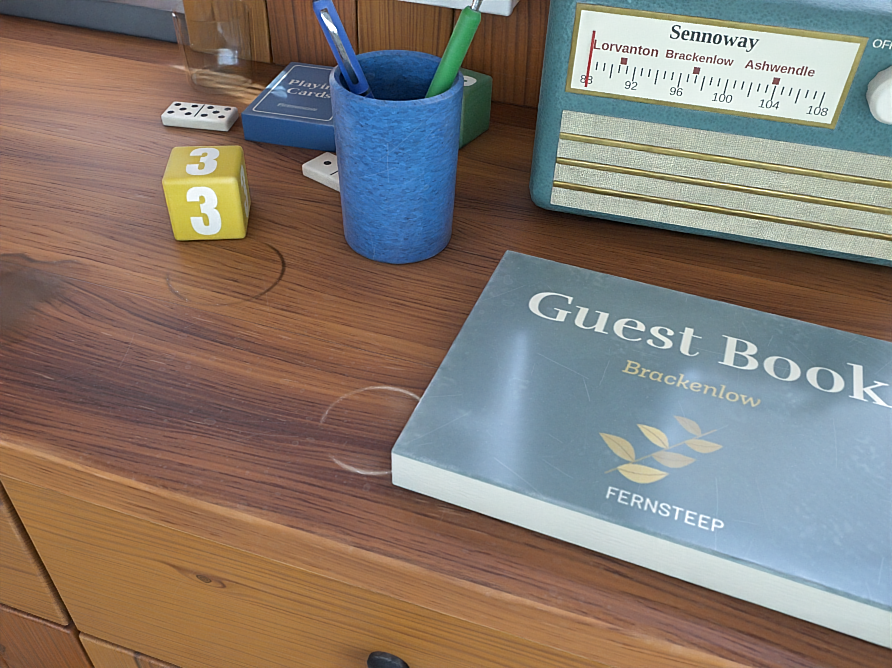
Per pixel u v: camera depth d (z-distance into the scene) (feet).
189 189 1.412
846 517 0.966
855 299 1.418
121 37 2.225
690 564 0.949
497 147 1.807
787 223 1.423
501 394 1.106
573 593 0.957
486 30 1.873
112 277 1.396
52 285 1.370
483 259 1.474
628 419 1.078
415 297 1.381
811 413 1.098
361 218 1.401
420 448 1.027
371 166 1.317
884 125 1.285
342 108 1.282
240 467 1.086
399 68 1.410
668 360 1.171
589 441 1.046
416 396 1.199
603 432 1.059
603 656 0.971
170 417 1.151
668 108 1.358
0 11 2.347
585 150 1.440
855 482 1.008
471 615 1.007
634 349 1.187
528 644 1.108
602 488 0.988
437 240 1.450
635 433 1.059
